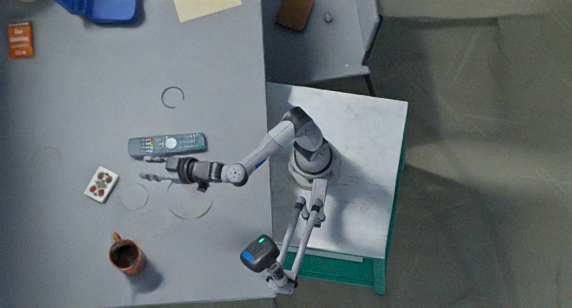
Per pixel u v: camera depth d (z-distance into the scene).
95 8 3.135
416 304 3.692
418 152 3.809
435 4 3.930
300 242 3.123
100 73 3.096
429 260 3.725
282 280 2.691
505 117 3.837
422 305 3.692
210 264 2.976
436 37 3.902
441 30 3.908
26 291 2.959
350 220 3.137
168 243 2.989
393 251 3.732
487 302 3.694
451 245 3.737
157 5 3.141
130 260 2.972
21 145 3.049
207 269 2.973
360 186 3.159
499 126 3.830
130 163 3.038
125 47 3.113
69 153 3.044
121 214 3.006
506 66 3.879
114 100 3.078
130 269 2.890
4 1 3.143
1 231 2.995
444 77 3.869
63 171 3.033
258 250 2.633
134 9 3.092
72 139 3.053
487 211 3.763
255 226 2.999
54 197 3.017
